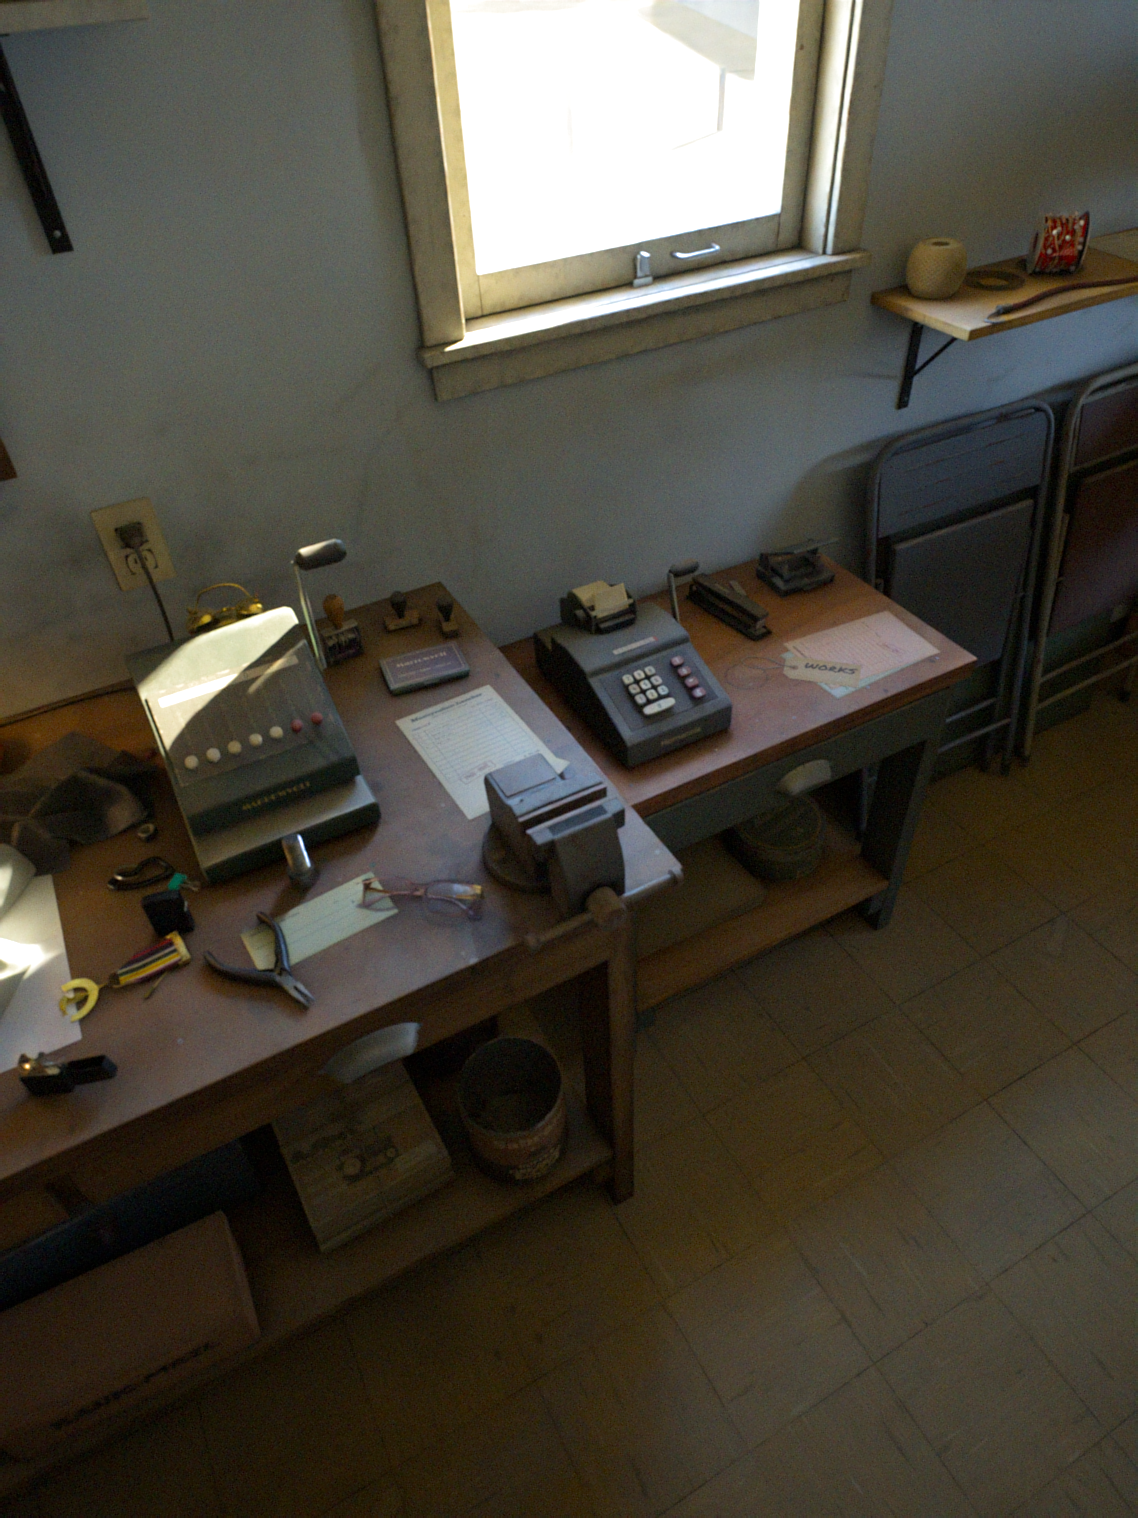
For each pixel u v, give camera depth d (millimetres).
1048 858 2187
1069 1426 1403
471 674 1358
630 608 1510
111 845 1144
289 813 1117
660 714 1428
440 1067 1611
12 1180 858
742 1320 1523
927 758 1737
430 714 1296
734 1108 1782
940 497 1876
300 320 1222
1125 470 2062
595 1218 1648
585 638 1494
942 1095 1783
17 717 1322
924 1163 1692
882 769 1841
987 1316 1512
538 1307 1550
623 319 1395
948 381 1830
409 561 1498
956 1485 1358
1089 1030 1867
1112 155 1701
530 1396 1460
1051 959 1989
